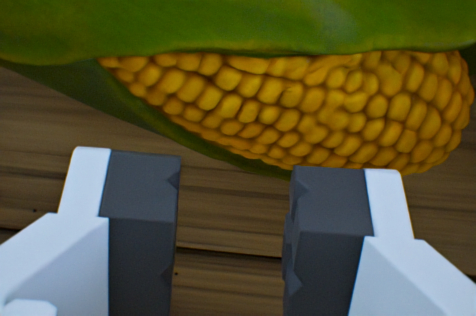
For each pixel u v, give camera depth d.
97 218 0.121
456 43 0.170
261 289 0.281
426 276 0.116
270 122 0.176
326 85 0.173
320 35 0.167
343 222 0.125
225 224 0.268
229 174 0.257
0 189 0.272
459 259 0.264
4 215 0.278
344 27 0.168
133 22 0.162
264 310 0.286
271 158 0.187
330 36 0.167
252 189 0.259
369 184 0.132
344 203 0.128
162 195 0.127
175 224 0.129
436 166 0.247
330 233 0.123
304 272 0.127
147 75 0.168
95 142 0.257
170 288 0.129
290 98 0.172
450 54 0.188
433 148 0.189
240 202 0.263
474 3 0.177
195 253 0.278
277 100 0.173
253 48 0.164
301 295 0.129
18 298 0.109
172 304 0.290
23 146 0.262
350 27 0.168
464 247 0.261
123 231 0.123
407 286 0.117
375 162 0.186
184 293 0.286
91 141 0.257
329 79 0.172
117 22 0.162
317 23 0.166
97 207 0.123
